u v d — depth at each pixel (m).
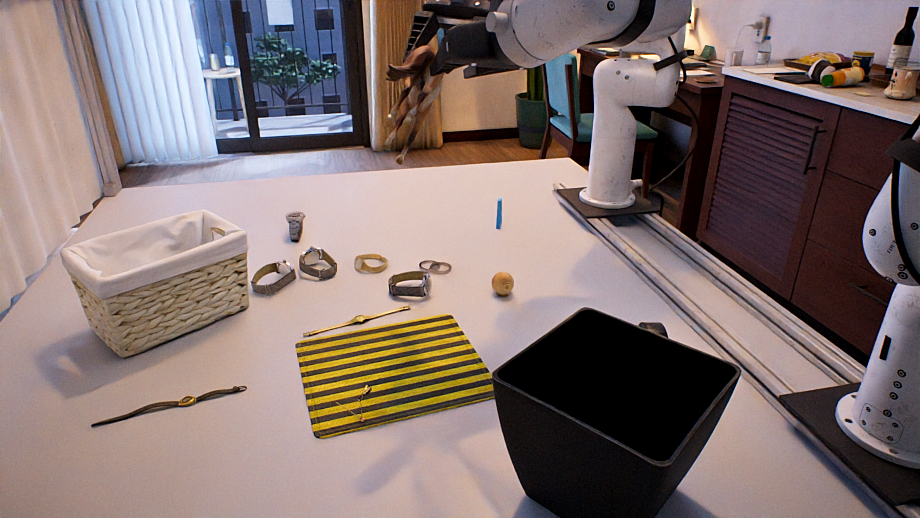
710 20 3.429
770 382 0.829
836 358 0.876
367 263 1.216
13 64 1.167
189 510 0.674
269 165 4.119
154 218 1.425
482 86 4.508
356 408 0.823
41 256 1.198
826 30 2.686
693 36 3.591
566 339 0.722
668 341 0.679
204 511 0.673
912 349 0.652
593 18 0.531
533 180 1.663
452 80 4.436
